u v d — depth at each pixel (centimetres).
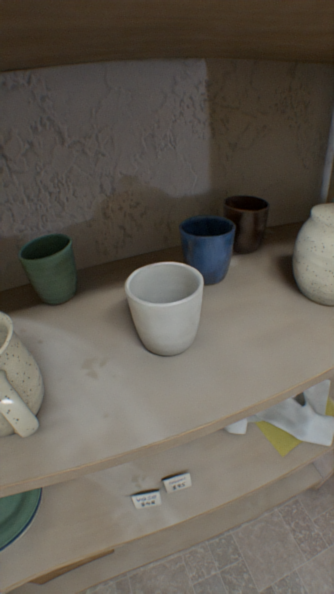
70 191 43.6
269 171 53.3
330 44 26.9
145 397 28.7
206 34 21.5
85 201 45.4
